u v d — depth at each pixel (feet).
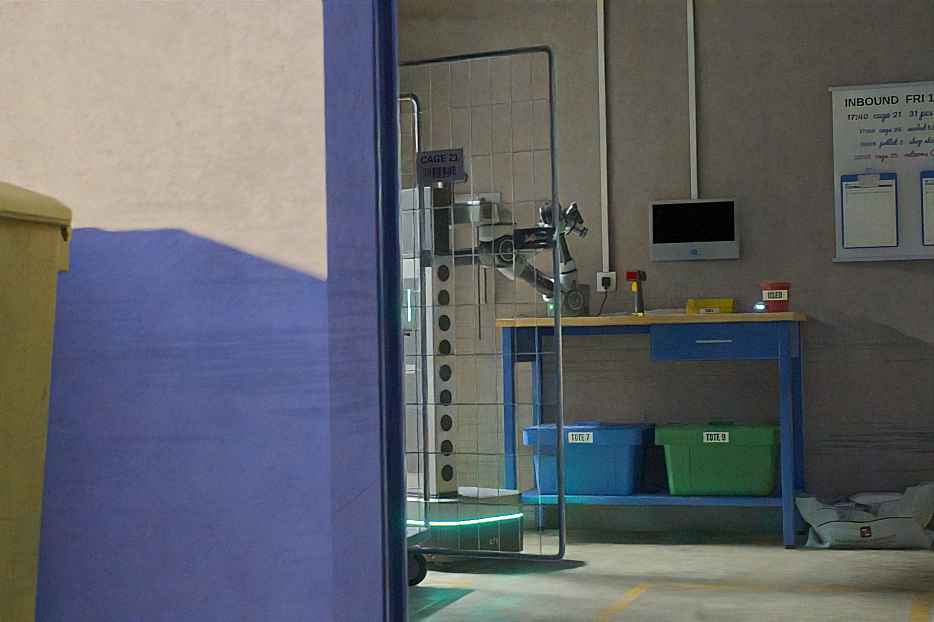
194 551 6.016
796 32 22.490
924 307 21.939
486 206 19.582
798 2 22.488
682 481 21.512
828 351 22.301
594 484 21.871
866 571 18.637
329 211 5.919
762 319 20.770
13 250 5.374
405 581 6.629
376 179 6.442
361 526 6.152
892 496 21.026
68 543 6.171
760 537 21.987
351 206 6.135
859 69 22.234
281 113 5.939
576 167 23.375
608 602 16.797
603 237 23.191
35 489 5.563
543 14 23.551
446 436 19.719
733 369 22.677
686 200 22.757
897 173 22.023
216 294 6.005
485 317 23.741
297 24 5.926
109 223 6.139
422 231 18.398
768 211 22.567
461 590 17.806
